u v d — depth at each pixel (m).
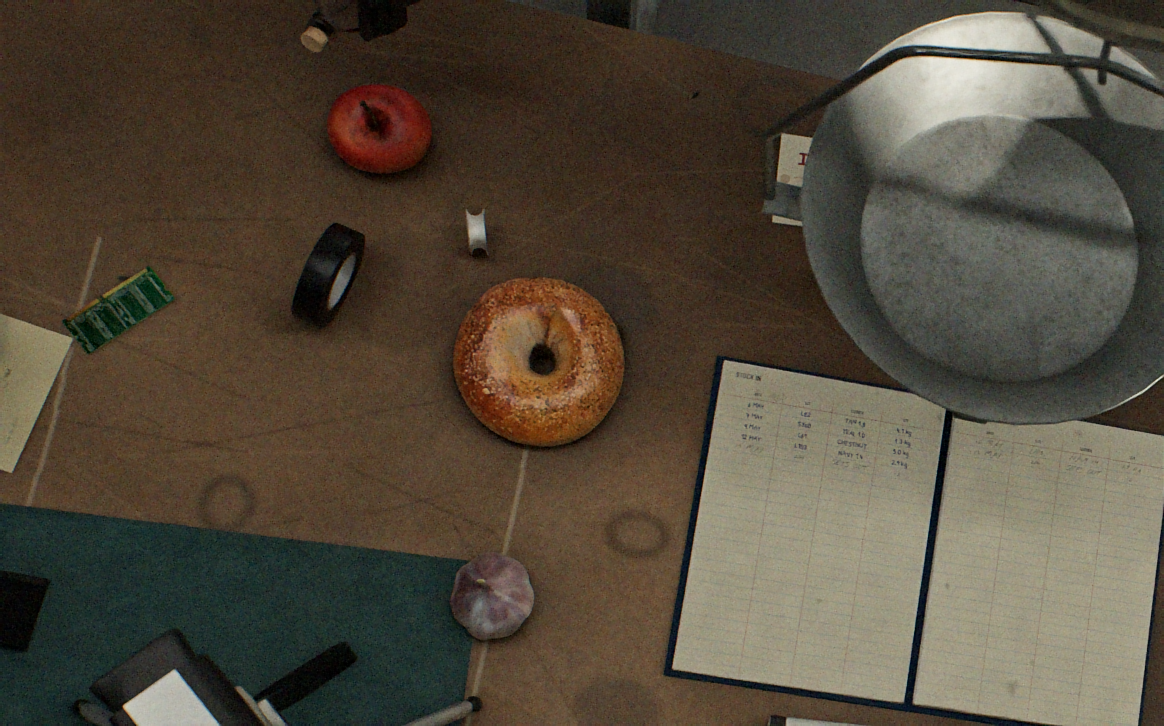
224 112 1.617
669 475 1.638
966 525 1.667
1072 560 1.681
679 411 1.649
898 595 1.651
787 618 1.629
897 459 1.671
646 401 1.645
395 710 1.560
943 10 2.690
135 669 1.242
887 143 1.466
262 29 1.635
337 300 1.589
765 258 1.688
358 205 1.626
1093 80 1.475
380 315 1.613
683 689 1.609
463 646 1.579
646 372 1.649
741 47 2.622
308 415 1.588
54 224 1.574
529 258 1.646
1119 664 1.673
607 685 1.598
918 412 1.682
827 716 1.629
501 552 1.599
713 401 1.654
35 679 1.511
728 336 1.669
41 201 1.575
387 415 1.600
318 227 1.616
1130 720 1.666
